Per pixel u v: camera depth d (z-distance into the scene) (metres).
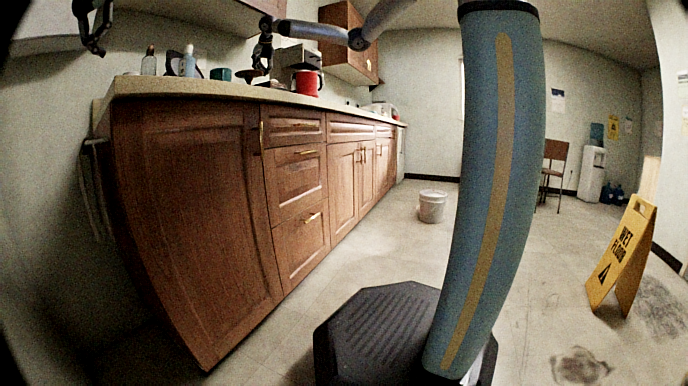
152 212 0.350
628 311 0.435
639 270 0.428
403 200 2.494
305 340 0.740
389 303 0.623
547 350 0.528
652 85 1.072
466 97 0.245
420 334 0.498
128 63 0.484
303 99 0.780
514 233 0.235
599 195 2.112
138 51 0.506
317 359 0.480
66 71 0.231
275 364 0.615
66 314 0.265
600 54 1.669
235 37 0.983
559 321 0.640
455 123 3.132
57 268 0.275
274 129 0.719
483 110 0.225
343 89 2.463
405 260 1.309
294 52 0.932
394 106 3.089
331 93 2.206
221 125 0.508
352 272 1.202
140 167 0.314
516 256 0.244
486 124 0.227
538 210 2.046
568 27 1.520
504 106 0.208
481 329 0.286
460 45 2.717
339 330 0.524
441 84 3.032
